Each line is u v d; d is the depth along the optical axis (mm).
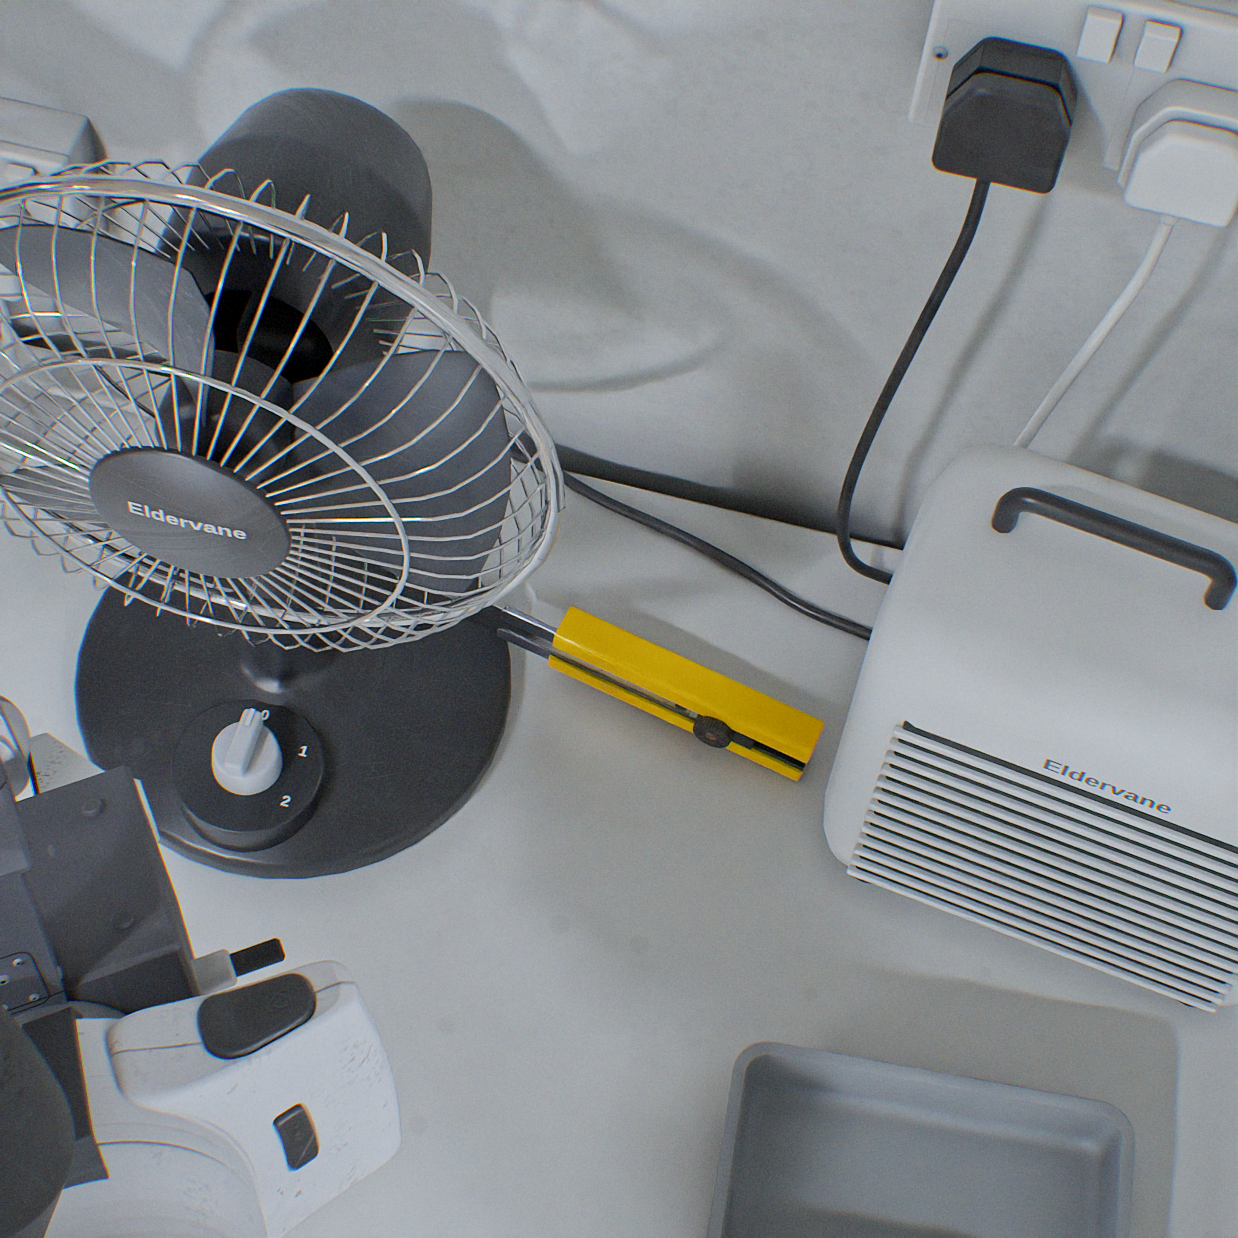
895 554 1218
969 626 936
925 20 941
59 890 672
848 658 1183
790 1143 1048
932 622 939
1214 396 1088
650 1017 1078
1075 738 932
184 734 1098
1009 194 1011
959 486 975
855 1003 1087
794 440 1193
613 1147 1045
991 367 1109
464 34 1010
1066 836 985
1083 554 955
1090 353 1001
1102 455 1143
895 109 986
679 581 1201
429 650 1141
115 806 698
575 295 1139
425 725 1122
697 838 1126
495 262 1132
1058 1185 1045
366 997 1075
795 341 1128
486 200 1096
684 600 1195
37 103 1114
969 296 1072
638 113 1025
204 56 1060
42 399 1236
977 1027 1085
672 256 1098
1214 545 962
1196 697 924
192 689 1117
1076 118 918
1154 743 923
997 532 958
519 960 1088
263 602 937
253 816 1078
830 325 1112
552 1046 1068
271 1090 614
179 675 1122
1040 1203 1040
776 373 1151
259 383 895
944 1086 1038
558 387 1203
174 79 1078
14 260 877
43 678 1150
